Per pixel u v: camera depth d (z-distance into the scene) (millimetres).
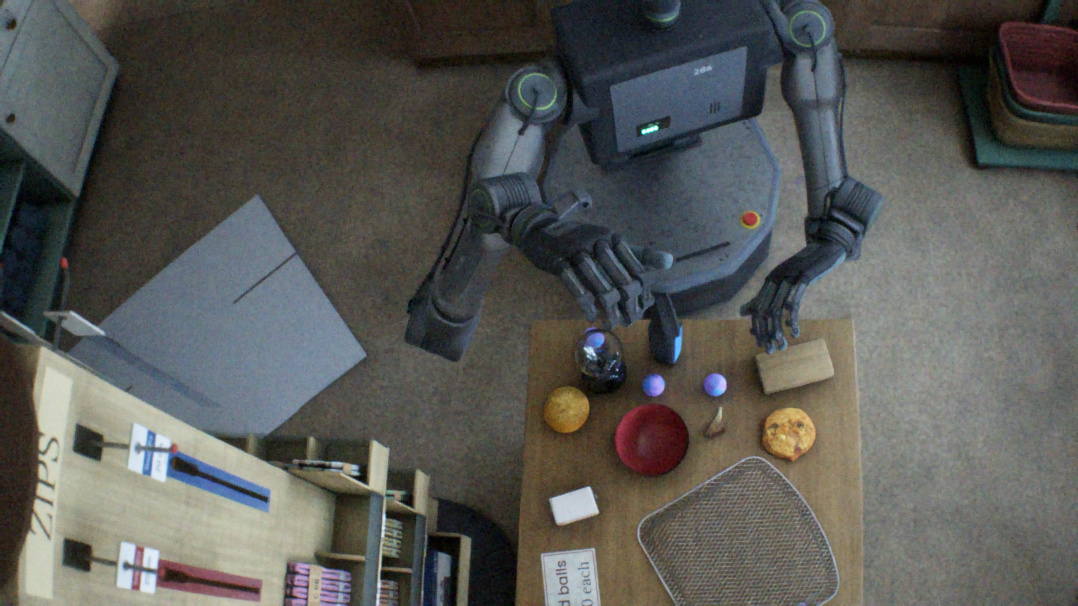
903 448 2055
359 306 2386
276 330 2386
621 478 1393
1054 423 2010
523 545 1374
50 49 2335
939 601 1903
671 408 1423
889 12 2211
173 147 2687
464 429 2223
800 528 1325
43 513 592
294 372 2333
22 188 2474
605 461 1406
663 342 1356
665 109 1592
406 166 2528
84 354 2447
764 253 2160
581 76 1454
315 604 1088
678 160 2127
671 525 1355
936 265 2212
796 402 1399
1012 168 2281
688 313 2173
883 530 1990
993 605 1872
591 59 1462
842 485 1339
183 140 2690
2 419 574
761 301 1347
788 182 2353
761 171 2088
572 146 2179
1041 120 2062
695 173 2108
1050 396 2037
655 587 1323
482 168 1463
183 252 2532
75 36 2469
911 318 2170
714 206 2070
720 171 2102
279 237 2489
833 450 1362
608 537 1361
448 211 2455
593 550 1356
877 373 2132
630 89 1503
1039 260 2173
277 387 2324
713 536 1331
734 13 1463
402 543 1438
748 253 2024
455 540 1766
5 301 2370
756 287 2258
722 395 1420
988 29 2213
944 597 1904
